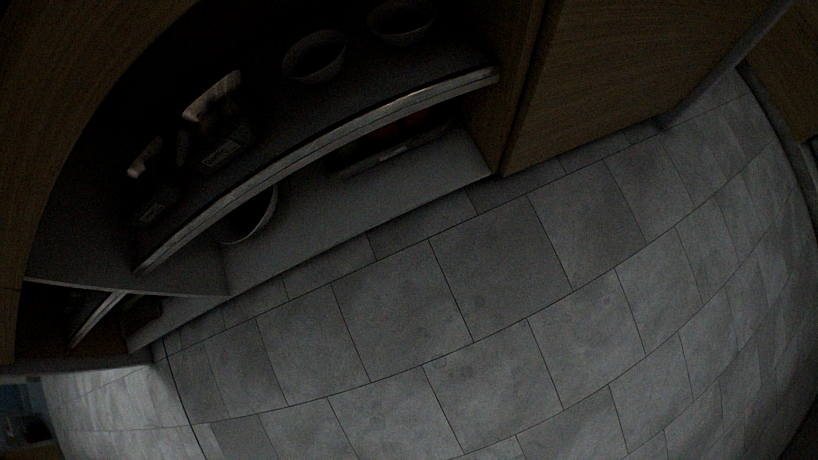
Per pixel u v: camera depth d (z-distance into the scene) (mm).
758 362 508
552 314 671
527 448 602
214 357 736
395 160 644
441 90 341
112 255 297
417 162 637
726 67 358
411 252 739
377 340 703
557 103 377
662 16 209
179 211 365
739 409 486
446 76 328
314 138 329
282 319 739
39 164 61
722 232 638
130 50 75
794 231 561
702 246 643
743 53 283
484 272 710
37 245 130
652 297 641
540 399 629
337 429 662
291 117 368
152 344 774
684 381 569
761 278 573
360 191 637
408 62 366
